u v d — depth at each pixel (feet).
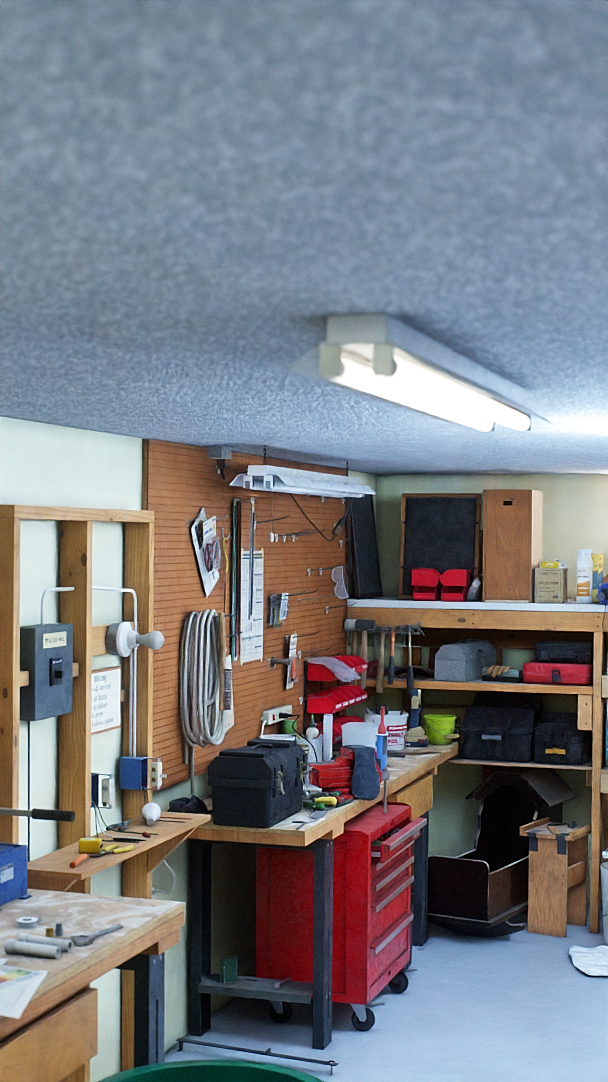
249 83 3.739
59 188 4.895
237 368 10.156
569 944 23.371
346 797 19.321
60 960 11.487
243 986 18.746
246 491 20.605
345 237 5.672
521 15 3.225
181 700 18.383
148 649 16.997
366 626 24.679
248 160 4.514
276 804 17.589
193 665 18.366
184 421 14.916
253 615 20.904
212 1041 18.725
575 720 24.836
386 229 5.516
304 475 19.788
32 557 15.087
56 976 11.074
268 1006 20.164
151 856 16.991
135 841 15.385
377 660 25.561
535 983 21.295
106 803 15.640
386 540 27.088
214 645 18.735
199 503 19.013
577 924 24.534
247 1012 19.898
